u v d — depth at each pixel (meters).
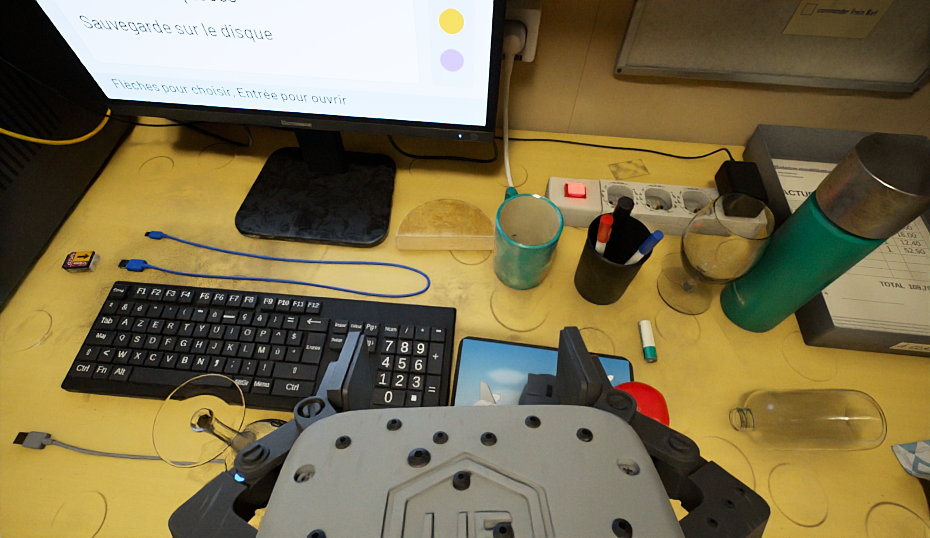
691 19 0.584
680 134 0.740
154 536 0.439
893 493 0.459
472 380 0.519
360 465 0.114
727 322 0.561
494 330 0.556
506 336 0.551
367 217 0.633
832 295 0.574
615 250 0.578
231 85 0.523
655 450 0.142
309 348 0.520
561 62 0.661
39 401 0.509
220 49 0.486
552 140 0.732
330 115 0.544
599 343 0.546
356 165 0.687
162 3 0.451
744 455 0.479
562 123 0.748
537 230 0.587
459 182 0.686
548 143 0.732
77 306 0.573
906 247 0.614
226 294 0.555
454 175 0.694
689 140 0.748
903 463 0.473
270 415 0.501
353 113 0.537
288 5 0.439
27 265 0.592
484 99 0.502
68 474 0.469
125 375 0.505
